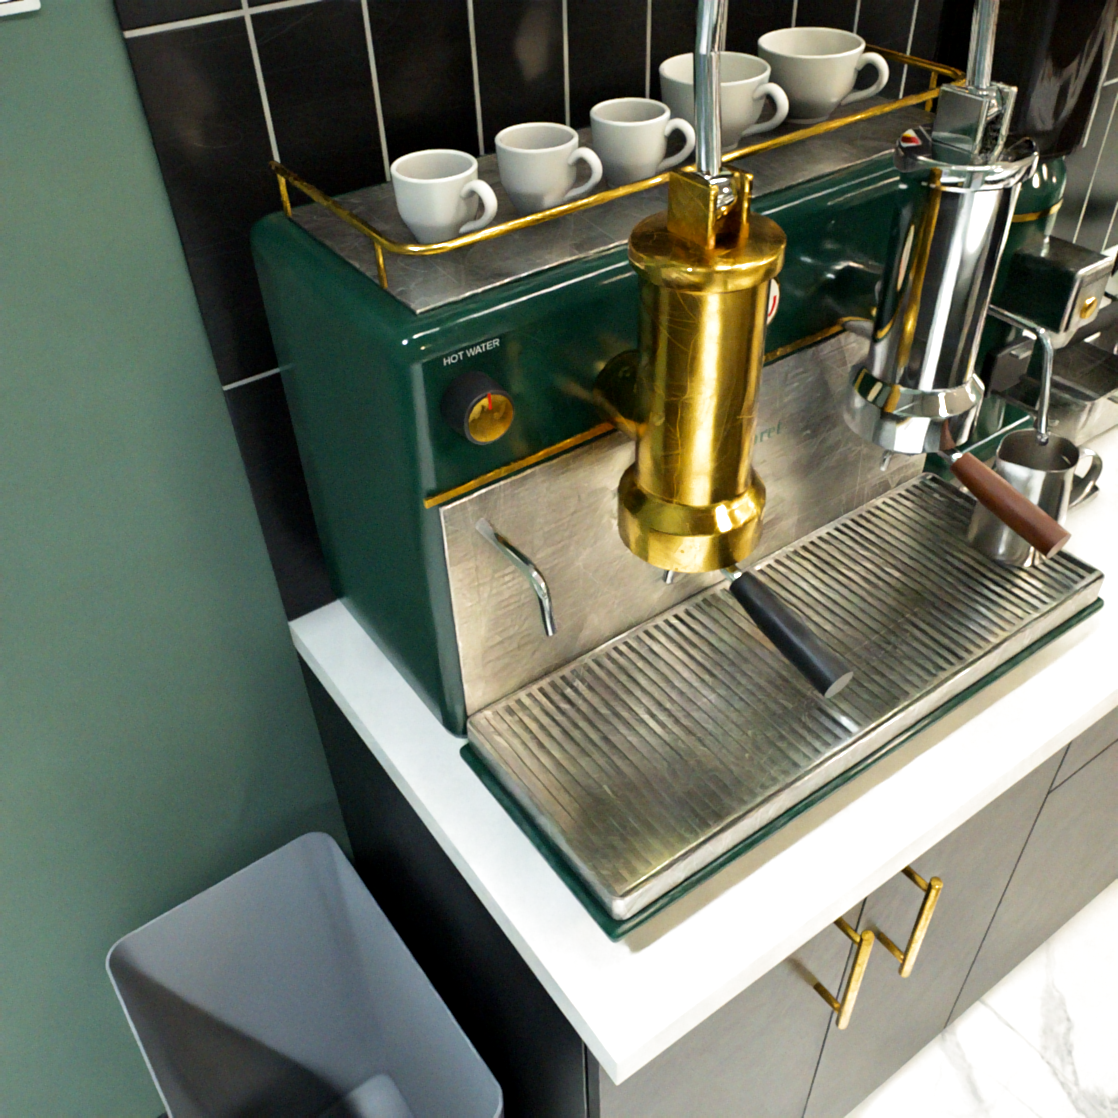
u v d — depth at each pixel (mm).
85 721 1081
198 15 793
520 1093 1150
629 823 861
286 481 1062
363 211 829
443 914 1104
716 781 889
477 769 915
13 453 892
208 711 1171
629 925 797
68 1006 1290
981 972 1527
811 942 989
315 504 1000
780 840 929
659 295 659
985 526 1034
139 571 1025
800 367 931
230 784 1251
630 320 782
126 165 824
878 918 1076
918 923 1030
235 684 1173
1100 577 1028
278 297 835
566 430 804
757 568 1047
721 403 696
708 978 835
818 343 932
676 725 937
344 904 1371
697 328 659
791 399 949
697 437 712
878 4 1188
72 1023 1311
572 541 875
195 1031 1346
